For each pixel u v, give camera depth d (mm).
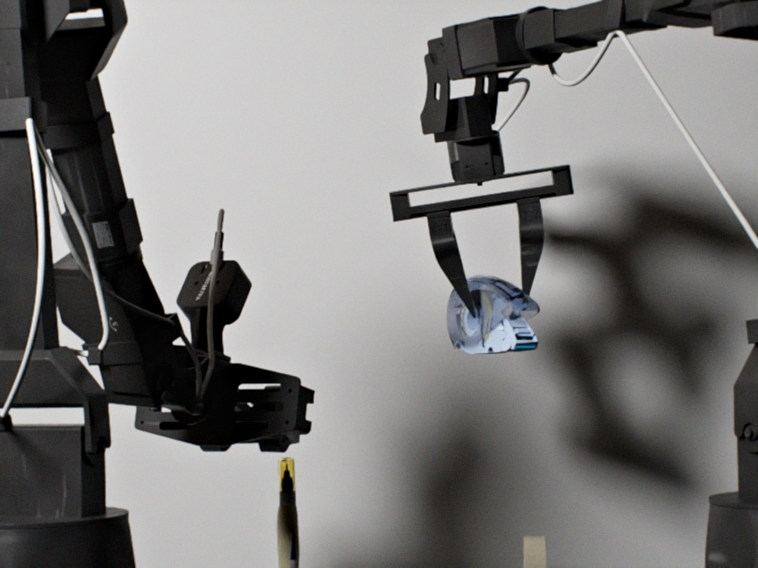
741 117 1742
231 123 1729
